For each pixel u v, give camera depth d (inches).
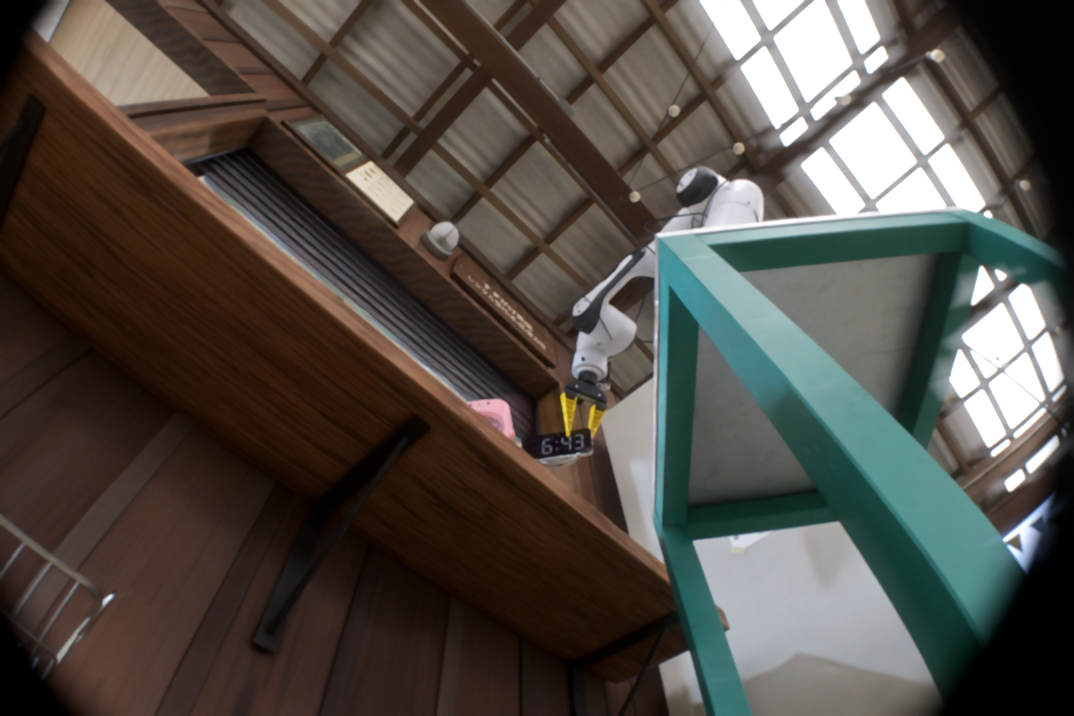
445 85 104.61
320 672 22.50
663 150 122.93
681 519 27.17
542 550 29.72
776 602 36.14
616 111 115.53
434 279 67.26
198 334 23.31
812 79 115.98
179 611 19.59
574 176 117.99
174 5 58.81
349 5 93.65
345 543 28.78
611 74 109.74
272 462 26.99
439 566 30.65
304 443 26.28
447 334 70.59
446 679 27.21
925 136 117.02
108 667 16.05
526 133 115.84
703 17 104.28
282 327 23.03
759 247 19.88
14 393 19.23
